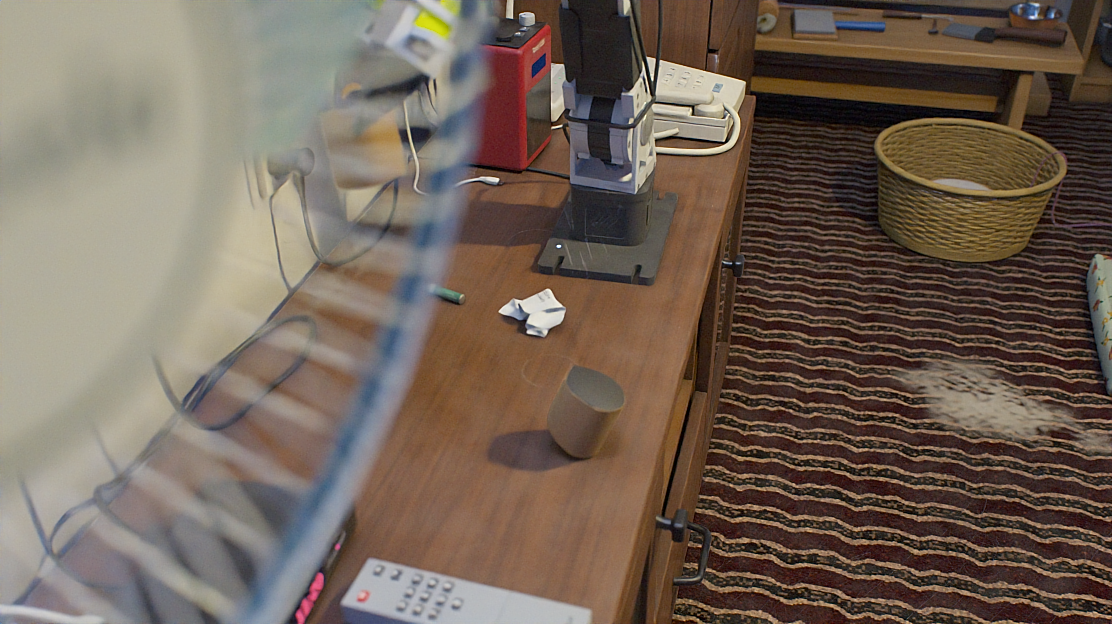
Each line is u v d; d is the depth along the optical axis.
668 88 1.486
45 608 0.789
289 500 0.220
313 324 1.092
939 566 1.533
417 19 0.714
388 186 1.371
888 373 1.922
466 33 0.246
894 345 1.995
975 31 2.525
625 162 1.168
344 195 1.310
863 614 1.459
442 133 0.333
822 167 2.638
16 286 0.135
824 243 2.319
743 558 1.545
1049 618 1.455
